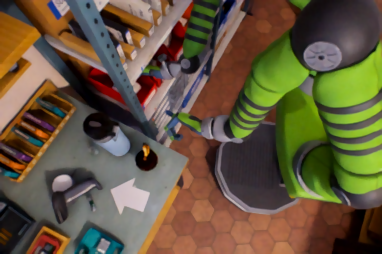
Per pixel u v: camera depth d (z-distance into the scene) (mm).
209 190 1720
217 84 2012
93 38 502
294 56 321
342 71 292
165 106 1258
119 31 687
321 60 290
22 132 797
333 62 284
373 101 321
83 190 785
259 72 390
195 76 1523
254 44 2168
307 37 284
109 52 559
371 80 302
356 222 1689
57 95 939
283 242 1626
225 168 1515
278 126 811
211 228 1635
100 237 776
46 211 796
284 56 335
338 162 458
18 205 798
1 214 773
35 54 806
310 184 649
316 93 351
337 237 1651
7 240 744
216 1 710
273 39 2197
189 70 790
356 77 295
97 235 777
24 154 807
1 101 769
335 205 1723
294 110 791
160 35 789
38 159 849
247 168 1522
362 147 383
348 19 256
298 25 297
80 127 900
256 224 1657
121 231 787
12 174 779
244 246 1606
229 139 641
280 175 1503
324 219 1687
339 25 259
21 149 820
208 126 655
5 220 764
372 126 350
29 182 825
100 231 780
